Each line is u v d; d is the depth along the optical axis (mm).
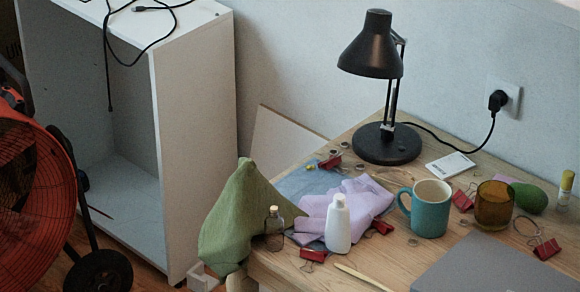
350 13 2572
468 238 2168
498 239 2200
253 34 2863
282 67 2840
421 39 2450
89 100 3401
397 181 2354
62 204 2972
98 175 3487
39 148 3019
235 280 2318
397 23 2480
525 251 2171
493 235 2210
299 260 2148
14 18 3281
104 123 3495
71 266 3239
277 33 2793
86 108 3406
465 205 2268
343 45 2639
